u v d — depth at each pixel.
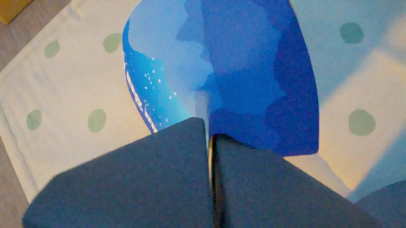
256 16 0.113
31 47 0.225
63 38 0.219
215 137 0.089
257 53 0.109
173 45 0.116
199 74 0.112
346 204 0.056
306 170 0.153
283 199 0.055
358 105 0.157
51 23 0.228
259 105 0.095
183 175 0.059
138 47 0.127
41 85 0.210
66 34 0.220
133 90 0.140
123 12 0.213
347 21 0.174
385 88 0.156
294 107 0.090
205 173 0.061
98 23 0.215
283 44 0.106
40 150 0.193
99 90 0.197
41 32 0.227
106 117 0.189
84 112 0.194
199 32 0.115
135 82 0.133
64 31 0.221
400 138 0.146
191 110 0.109
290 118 0.088
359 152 0.149
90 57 0.207
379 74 0.159
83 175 0.053
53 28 0.225
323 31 0.175
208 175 0.062
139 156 0.064
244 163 0.069
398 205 0.094
